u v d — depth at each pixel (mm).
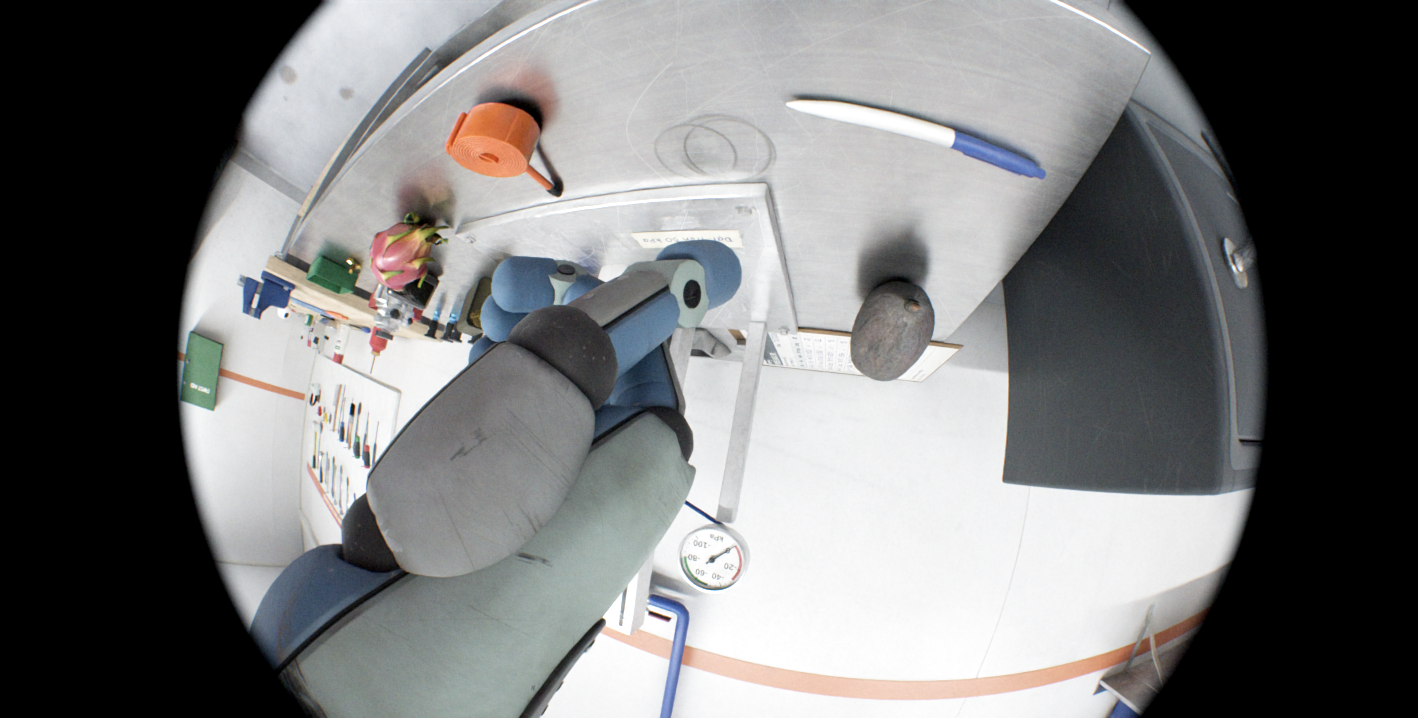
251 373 991
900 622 521
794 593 589
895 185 182
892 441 614
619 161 203
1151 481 112
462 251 362
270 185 847
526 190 239
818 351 540
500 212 272
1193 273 79
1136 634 282
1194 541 270
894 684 480
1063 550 452
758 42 111
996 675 415
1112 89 56
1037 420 294
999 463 546
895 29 88
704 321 467
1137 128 97
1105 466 168
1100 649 324
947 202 181
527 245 311
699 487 684
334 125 770
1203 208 71
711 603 620
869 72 114
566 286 86
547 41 109
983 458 558
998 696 393
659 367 74
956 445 579
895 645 509
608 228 269
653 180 221
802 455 651
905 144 149
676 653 558
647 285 62
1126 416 152
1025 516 503
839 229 241
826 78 123
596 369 51
